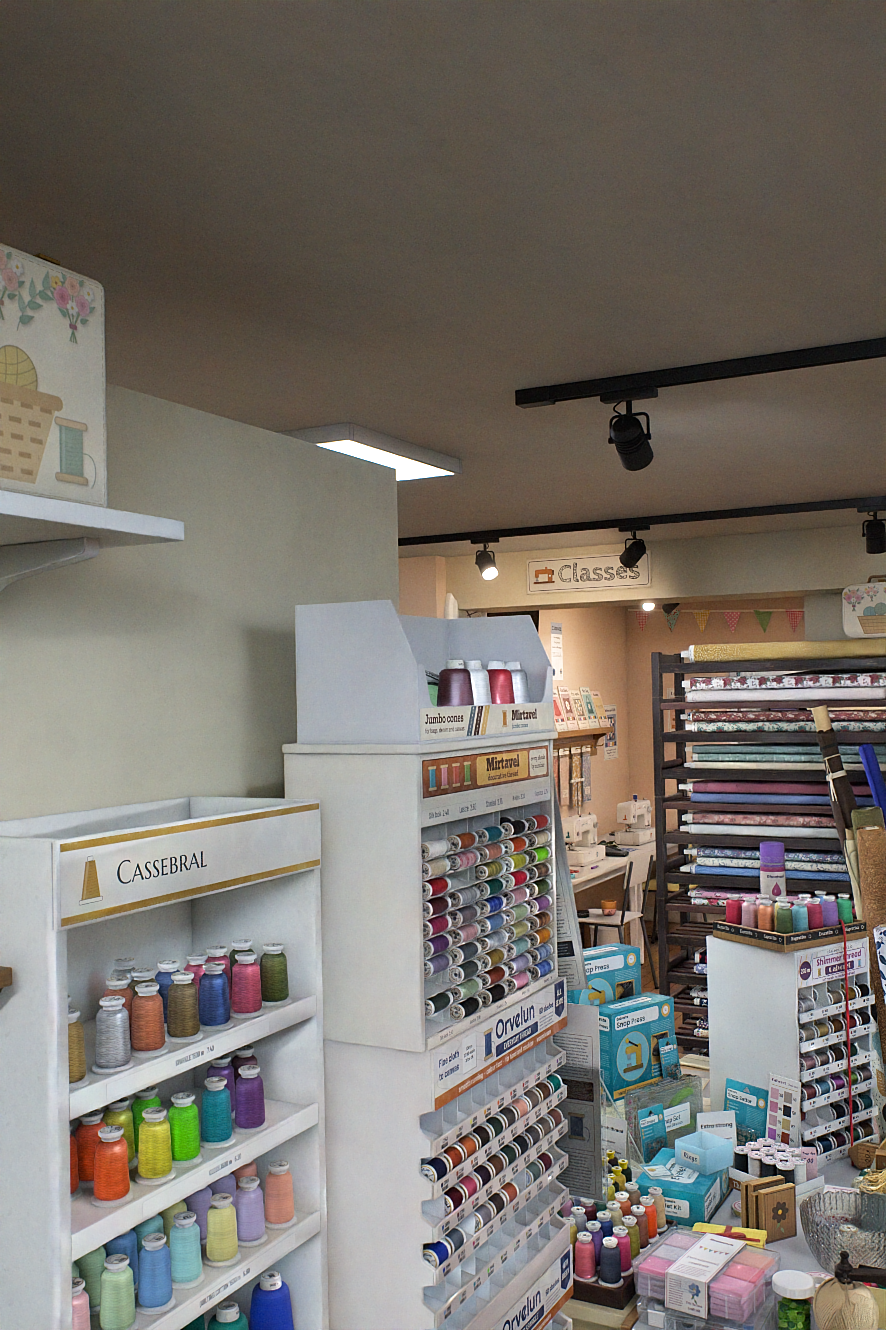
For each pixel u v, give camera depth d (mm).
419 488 4031
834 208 1725
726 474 3884
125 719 1626
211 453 1799
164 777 1690
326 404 2833
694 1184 2518
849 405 2953
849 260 1939
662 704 3944
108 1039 1321
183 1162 1425
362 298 2077
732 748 3851
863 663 3657
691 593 5537
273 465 1934
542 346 2390
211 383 2621
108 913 1287
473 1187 1803
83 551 1291
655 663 3951
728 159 1557
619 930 7272
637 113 1427
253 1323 1574
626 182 1622
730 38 1266
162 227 1744
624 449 2614
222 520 1817
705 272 1981
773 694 3787
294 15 1206
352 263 1906
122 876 1307
